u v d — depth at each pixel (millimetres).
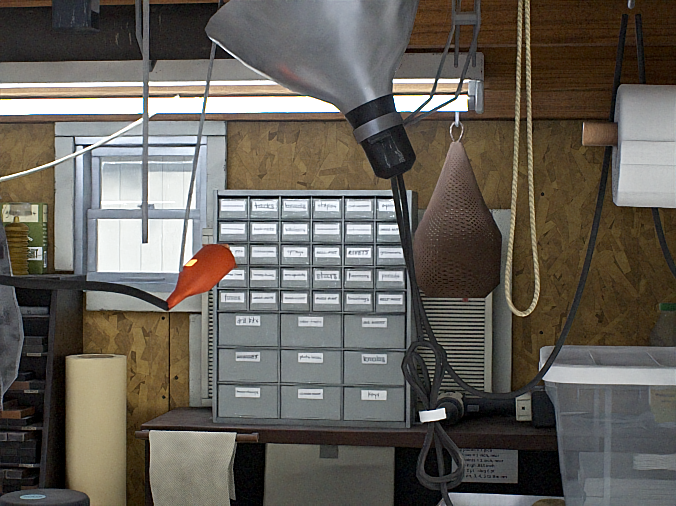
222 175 3002
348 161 2982
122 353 3056
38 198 3080
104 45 1451
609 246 2907
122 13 1448
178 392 3039
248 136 3012
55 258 3057
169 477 2681
